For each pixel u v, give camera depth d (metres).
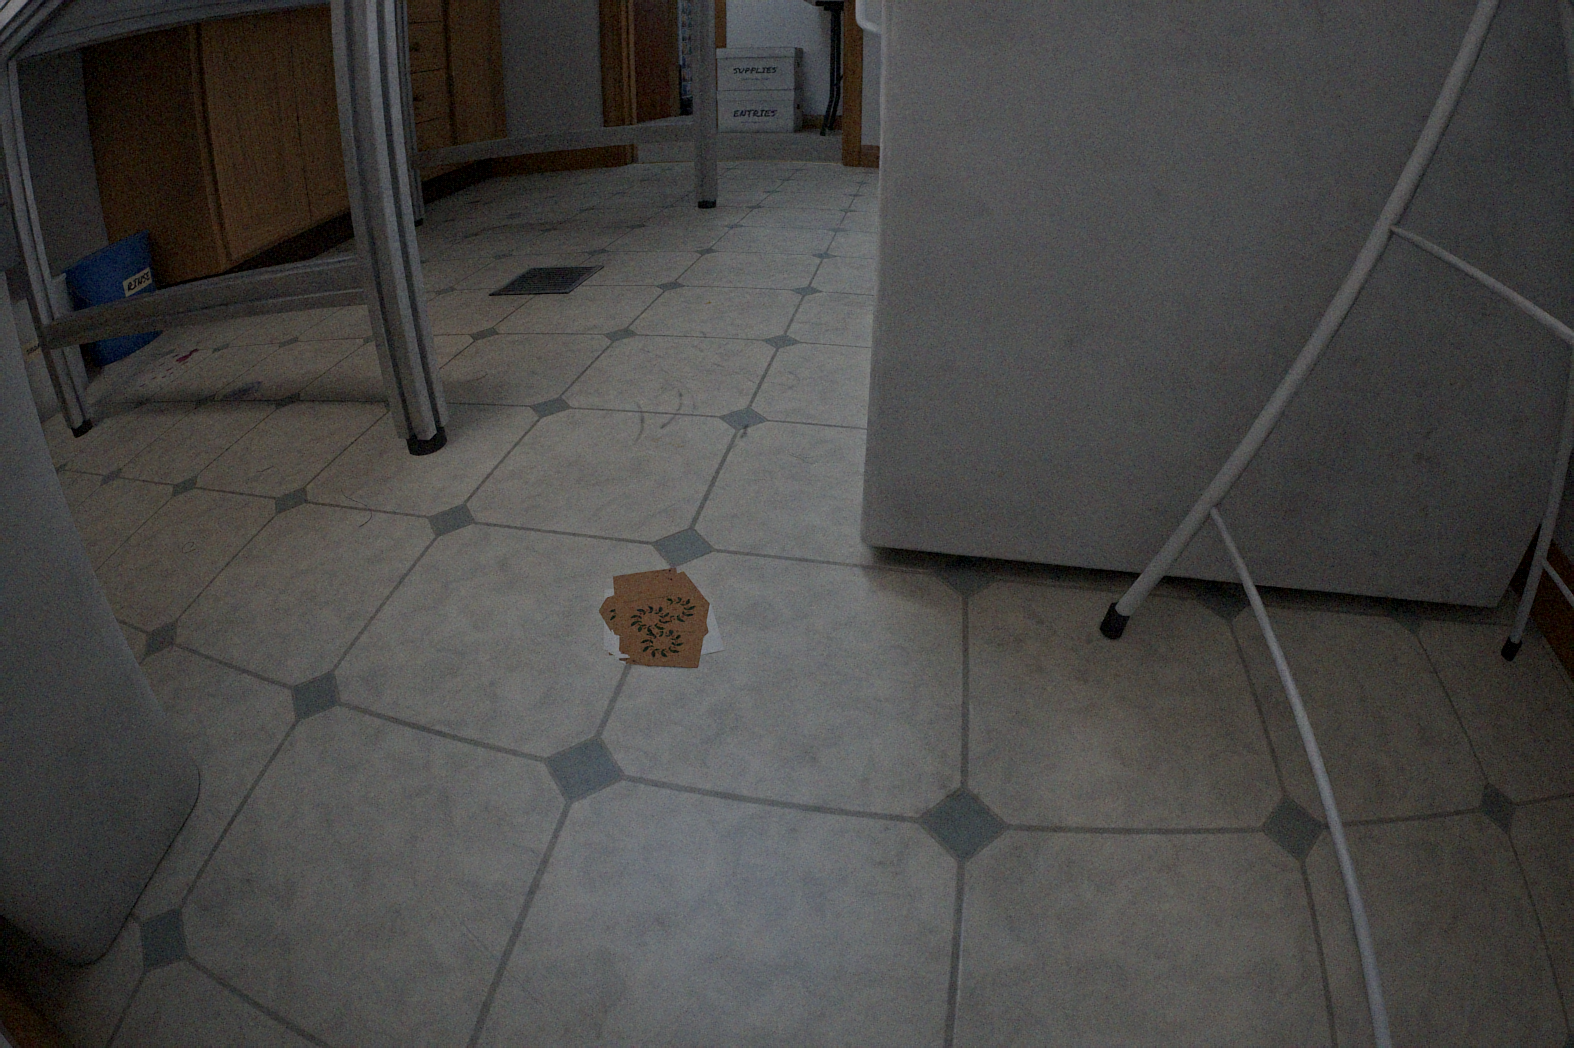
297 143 1.423
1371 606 0.536
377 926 0.327
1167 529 0.518
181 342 1.218
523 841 0.386
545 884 0.364
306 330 1.151
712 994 0.317
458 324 1.090
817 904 0.361
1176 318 0.427
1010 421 0.494
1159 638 0.519
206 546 0.609
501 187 2.311
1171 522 0.513
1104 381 0.463
